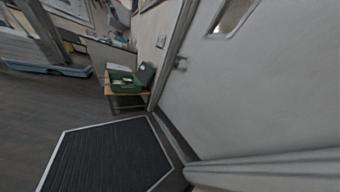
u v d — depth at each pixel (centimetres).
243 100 31.7
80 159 49.9
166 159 65.6
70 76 128.3
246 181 27.7
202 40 41.6
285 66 22.9
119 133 72.2
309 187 18.0
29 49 90.2
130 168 53.7
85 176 44.7
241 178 28.9
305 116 21.6
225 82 35.9
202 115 48.6
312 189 17.7
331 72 18.2
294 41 21.3
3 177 37.1
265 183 23.8
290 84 22.7
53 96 84.7
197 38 43.7
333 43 17.6
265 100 27.0
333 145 19.2
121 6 103.4
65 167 45.3
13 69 96.1
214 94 40.7
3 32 76.5
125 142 67.1
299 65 21.2
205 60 41.9
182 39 50.9
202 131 50.4
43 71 107.9
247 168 28.9
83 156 51.5
